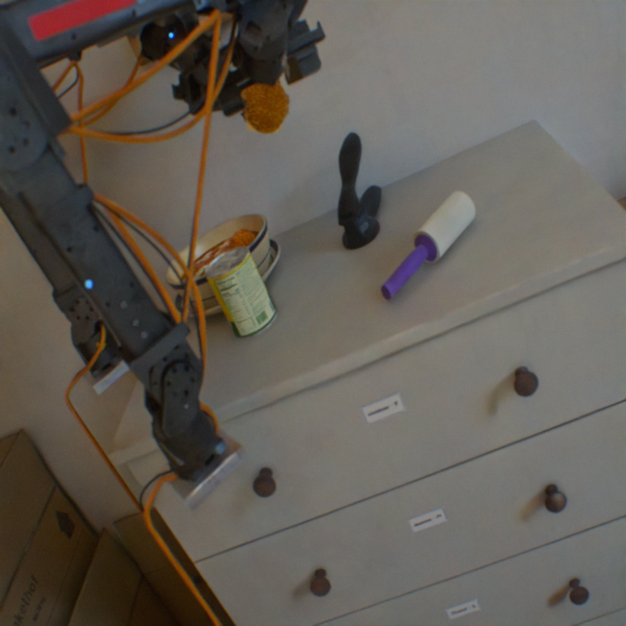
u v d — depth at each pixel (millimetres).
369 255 994
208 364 932
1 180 529
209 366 926
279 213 1230
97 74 1094
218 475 697
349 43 1095
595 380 852
